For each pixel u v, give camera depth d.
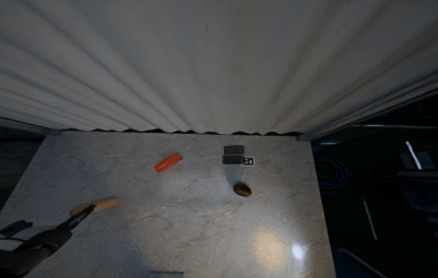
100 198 0.508
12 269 0.212
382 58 0.197
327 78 0.259
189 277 0.422
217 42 0.177
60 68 0.233
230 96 0.306
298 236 0.462
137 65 0.222
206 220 0.480
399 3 0.142
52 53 0.202
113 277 0.423
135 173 0.543
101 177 0.537
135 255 0.443
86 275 0.425
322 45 0.186
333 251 0.997
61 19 0.158
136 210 0.493
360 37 0.177
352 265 0.853
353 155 1.451
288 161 0.559
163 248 0.450
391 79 0.252
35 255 0.240
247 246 0.452
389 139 1.520
